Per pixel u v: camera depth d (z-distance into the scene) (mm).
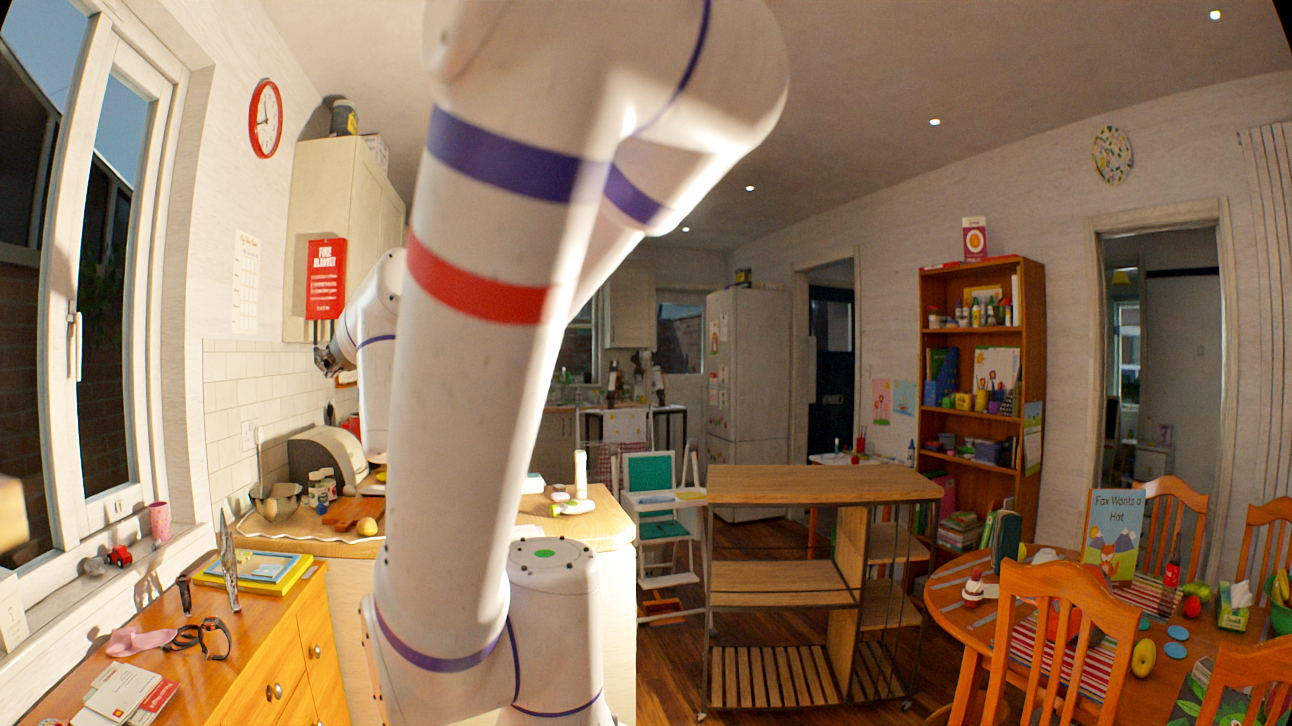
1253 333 756
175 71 806
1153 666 553
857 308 3672
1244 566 568
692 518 2811
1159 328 2136
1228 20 441
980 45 1418
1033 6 1080
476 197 268
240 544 1103
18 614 225
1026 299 1937
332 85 1772
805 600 1906
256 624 784
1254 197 643
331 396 2288
